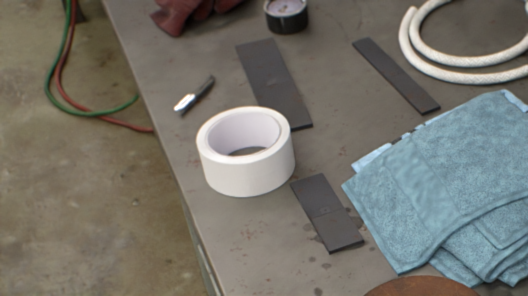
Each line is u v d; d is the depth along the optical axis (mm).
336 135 1121
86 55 2983
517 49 1199
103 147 2653
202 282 2265
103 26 3096
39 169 2605
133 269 2312
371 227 1000
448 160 983
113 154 2628
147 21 1326
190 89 1206
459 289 925
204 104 1182
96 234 2407
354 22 1288
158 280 2280
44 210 2485
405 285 933
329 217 1016
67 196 2518
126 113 2756
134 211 2458
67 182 2558
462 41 1239
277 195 1054
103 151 2641
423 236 962
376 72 1204
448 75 1171
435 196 965
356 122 1136
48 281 2303
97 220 2444
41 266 2341
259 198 1053
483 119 1008
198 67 1239
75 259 2350
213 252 999
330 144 1110
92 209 2475
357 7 1314
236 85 1205
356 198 1028
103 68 2926
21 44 3054
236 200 1053
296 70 1219
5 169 2615
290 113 1147
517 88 1161
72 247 2380
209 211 1044
